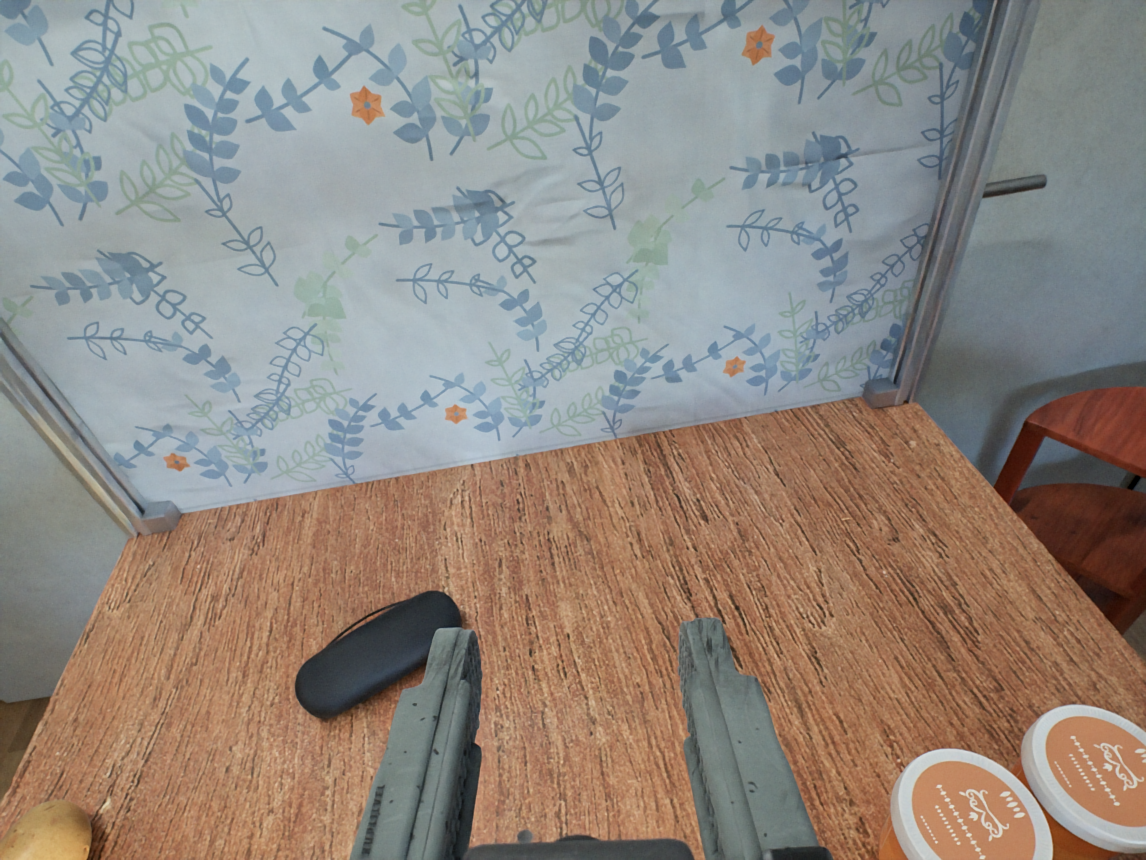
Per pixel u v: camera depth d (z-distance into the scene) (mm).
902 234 659
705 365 738
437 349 677
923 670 532
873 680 531
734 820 119
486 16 486
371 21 478
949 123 587
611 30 503
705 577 628
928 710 507
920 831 368
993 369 1169
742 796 123
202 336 631
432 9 478
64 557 1289
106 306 597
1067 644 533
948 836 364
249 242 576
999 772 386
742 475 725
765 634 575
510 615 621
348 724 555
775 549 643
